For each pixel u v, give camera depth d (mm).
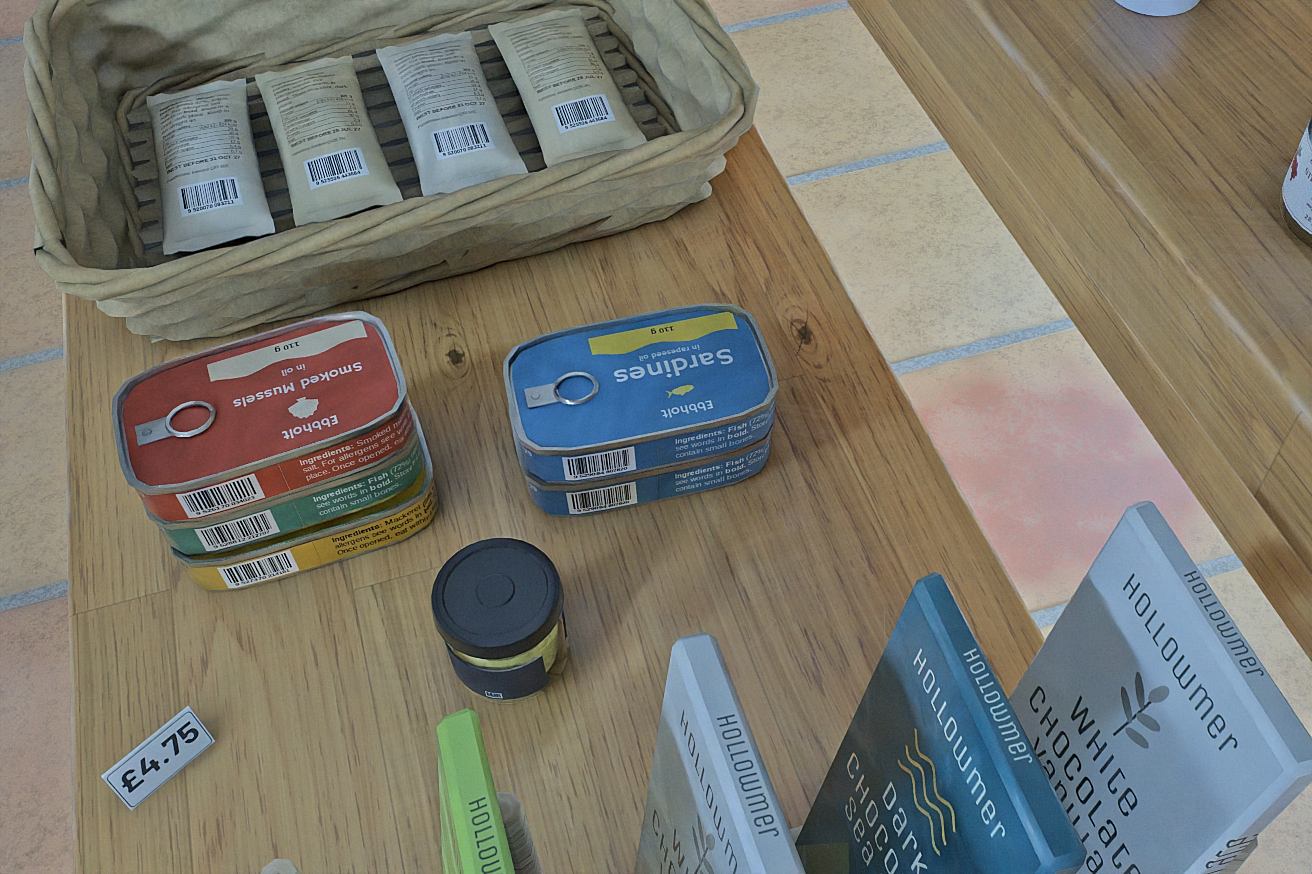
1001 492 1210
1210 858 312
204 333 602
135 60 710
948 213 1450
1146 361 444
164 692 494
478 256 622
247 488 478
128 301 561
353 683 493
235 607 516
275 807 464
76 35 695
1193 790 312
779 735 473
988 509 1199
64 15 679
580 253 635
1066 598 1138
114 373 598
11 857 1028
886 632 498
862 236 1432
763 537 527
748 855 273
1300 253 363
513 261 634
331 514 508
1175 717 315
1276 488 347
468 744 290
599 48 728
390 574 523
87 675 500
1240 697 291
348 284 611
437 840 454
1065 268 482
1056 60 422
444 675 494
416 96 665
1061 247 481
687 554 524
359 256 586
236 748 478
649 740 474
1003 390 1287
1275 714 287
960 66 465
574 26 704
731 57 619
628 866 445
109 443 572
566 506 530
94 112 684
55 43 680
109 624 514
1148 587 318
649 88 699
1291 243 366
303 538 507
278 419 485
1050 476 1220
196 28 711
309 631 508
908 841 334
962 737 297
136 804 465
